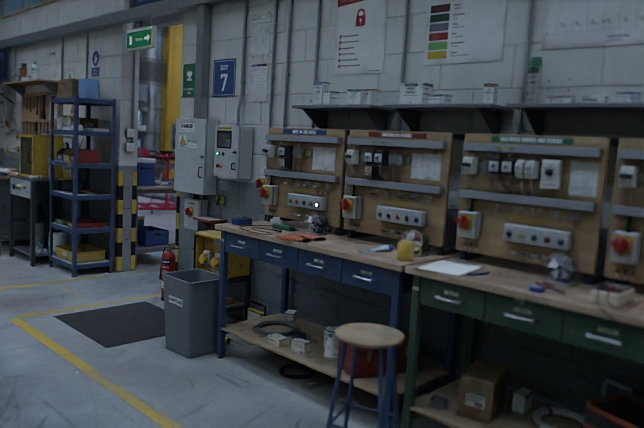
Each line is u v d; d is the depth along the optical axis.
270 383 3.556
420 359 3.503
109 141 6.195
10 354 3.757
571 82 2.872
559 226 2.670
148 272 6.281
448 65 3.344
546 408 2.849
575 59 2.854
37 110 7.471
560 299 2.296
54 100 6.026
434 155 3.116
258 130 4.514
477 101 3.228
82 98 5.728
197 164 4.855
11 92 8.148
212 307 3.945
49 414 2.991
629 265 2.470
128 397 3.244
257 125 4.526
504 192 2.850
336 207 3.618
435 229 3.130
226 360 3.888
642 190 2.424
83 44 6.536
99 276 5.970
